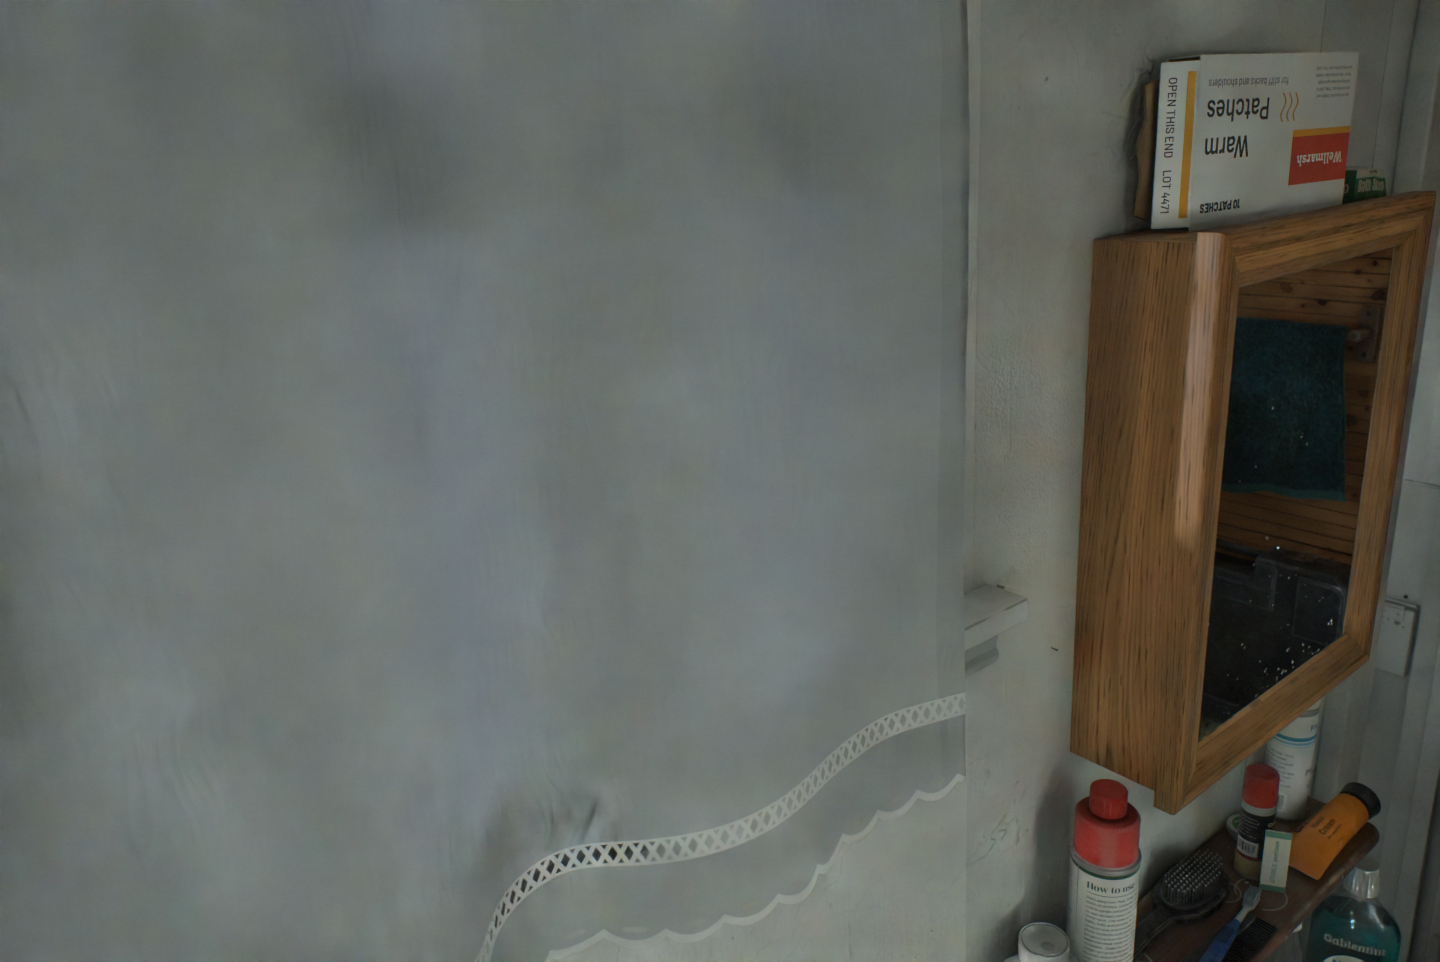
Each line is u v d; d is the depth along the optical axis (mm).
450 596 457
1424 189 1176
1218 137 852
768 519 565
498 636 523
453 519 471
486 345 490
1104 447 891
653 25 460
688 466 525
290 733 443
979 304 780
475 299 482
